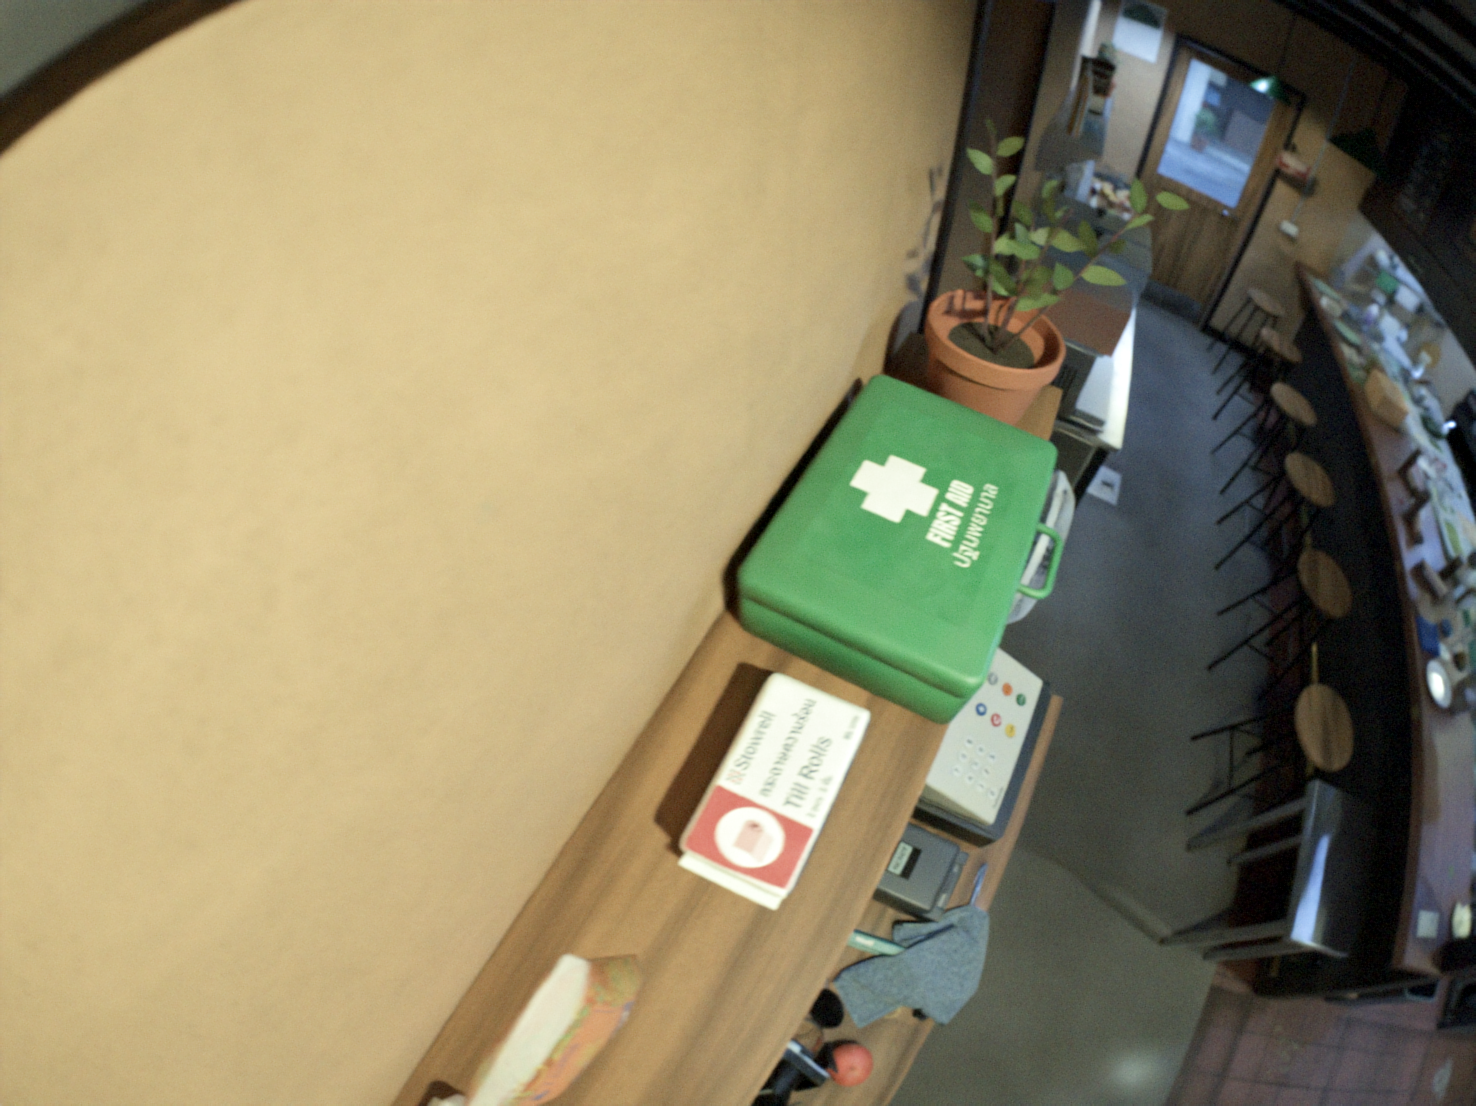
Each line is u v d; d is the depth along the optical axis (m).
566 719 0.348
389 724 0.205
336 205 0.109
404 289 0.141
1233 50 2.132
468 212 0.147
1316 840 1.142
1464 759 0.988
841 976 0.934
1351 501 2.207
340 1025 0.215
